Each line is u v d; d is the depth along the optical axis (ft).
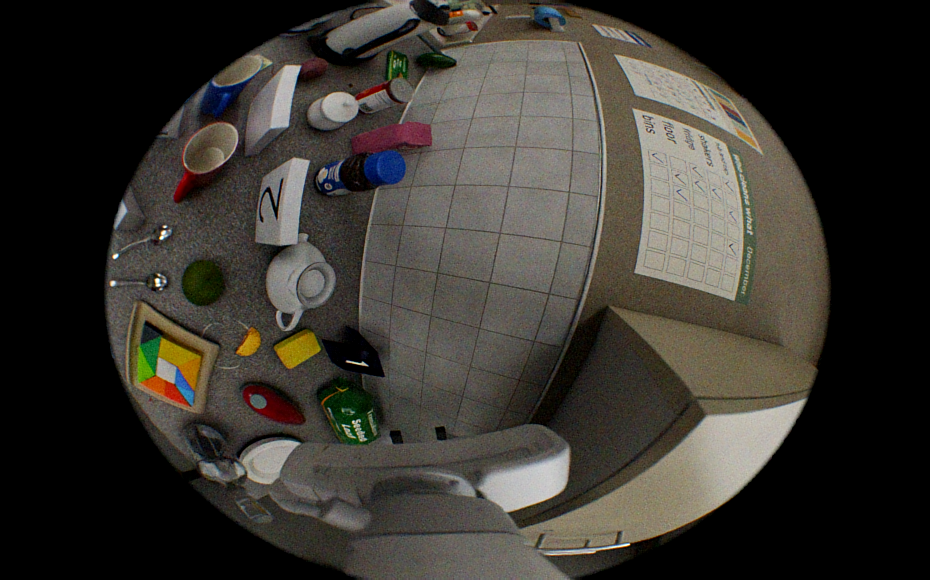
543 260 1.117
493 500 0.230
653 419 0.280
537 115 0.935
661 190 0.801
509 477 0.254
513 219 1.138
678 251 0.834
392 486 0.230
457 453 0.377
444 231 1.299
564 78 0.749
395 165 0.889
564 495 0.357
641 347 0.504
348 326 1.602
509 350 1.266
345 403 1.279
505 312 1.240
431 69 1.067
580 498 0.279
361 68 0.618
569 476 0.443
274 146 0.615
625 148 0.820
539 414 1.284
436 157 1.235
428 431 1.678
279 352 0.963
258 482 0.494
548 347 1.176
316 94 0.569
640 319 0.779
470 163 1.162
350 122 0.932
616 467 0.273
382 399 1.814
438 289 1.376
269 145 0.584
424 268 1.390
